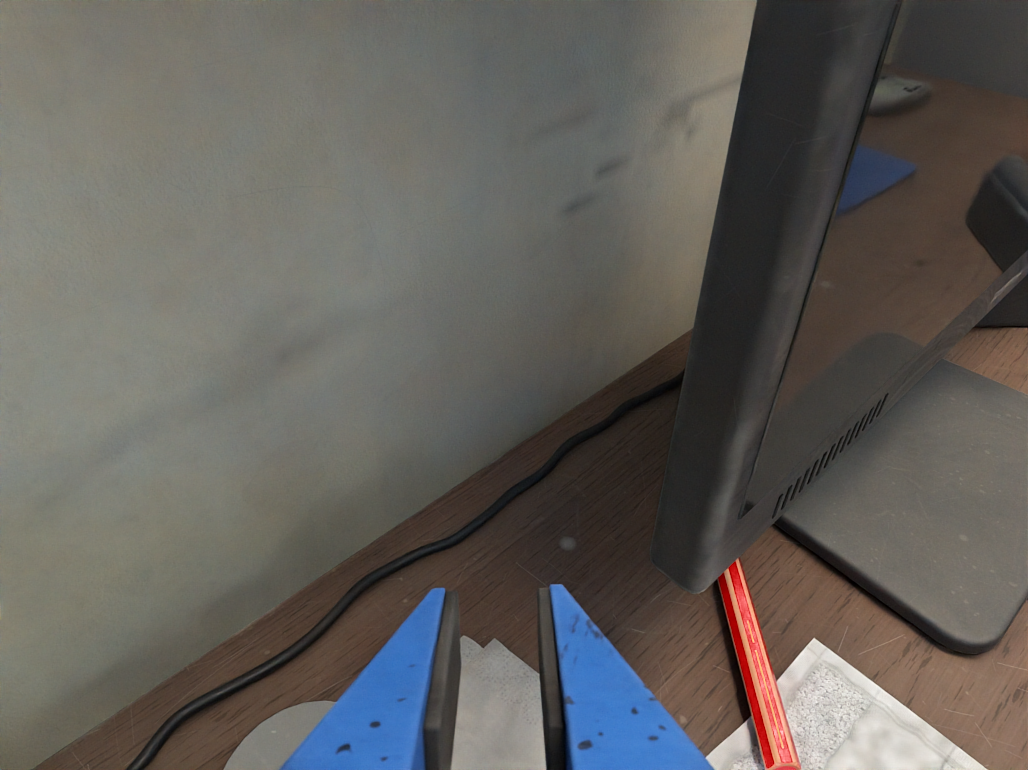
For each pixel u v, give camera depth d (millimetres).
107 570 368
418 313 432
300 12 300
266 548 440
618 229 533
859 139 153
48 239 276
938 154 193
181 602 414
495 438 555
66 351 301
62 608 361
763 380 189
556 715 86
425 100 363
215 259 327
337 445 439
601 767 74
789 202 157
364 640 369
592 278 540
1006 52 191
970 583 378
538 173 445
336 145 341
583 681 89
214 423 370
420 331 441
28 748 389
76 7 248
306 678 354
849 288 197
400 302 418
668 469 230
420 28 342
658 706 84
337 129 337
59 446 319
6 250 269
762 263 169
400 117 358
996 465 440
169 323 327
